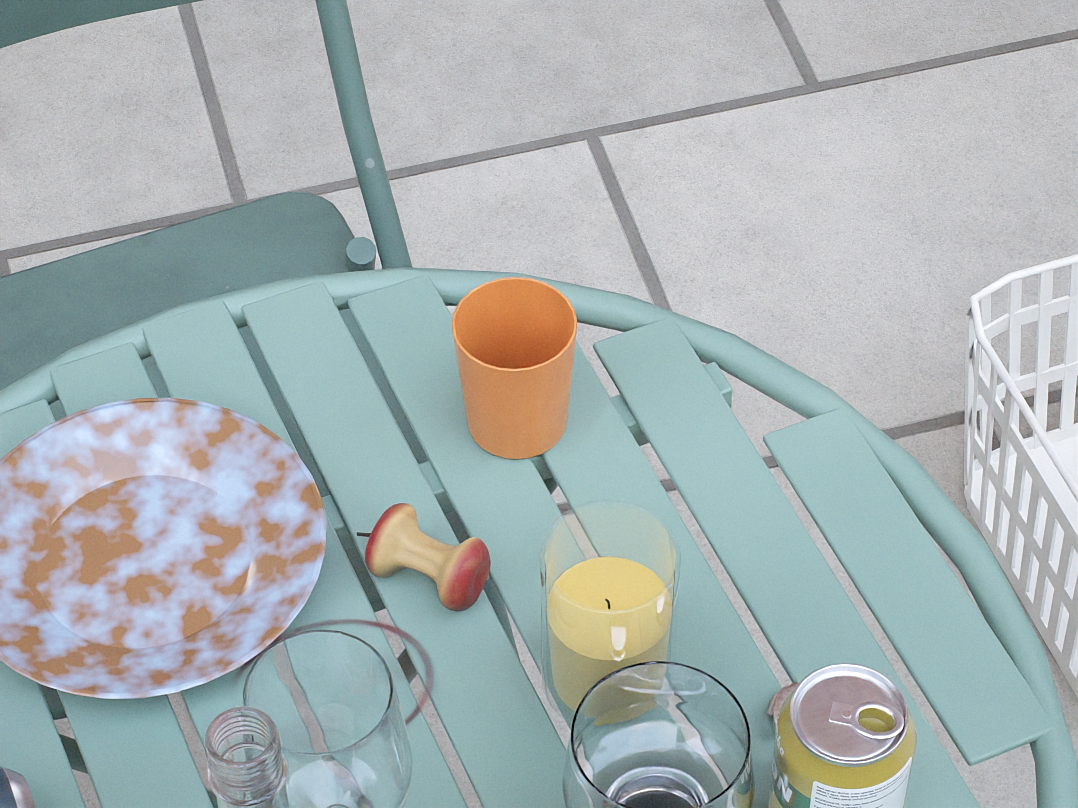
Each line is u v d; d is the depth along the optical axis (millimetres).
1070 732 2151
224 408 1436
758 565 1392
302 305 1515
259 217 1912
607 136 2605
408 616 1373
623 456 1440
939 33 2696
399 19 2720
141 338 1504
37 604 1371
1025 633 1362
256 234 1901
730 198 2548
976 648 1356
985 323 2184
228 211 1917
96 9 1799
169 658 1343
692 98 2639
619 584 1305
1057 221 2523
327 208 1917
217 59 2685
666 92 2645
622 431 1452
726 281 2478
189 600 1375
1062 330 2433
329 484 1431
